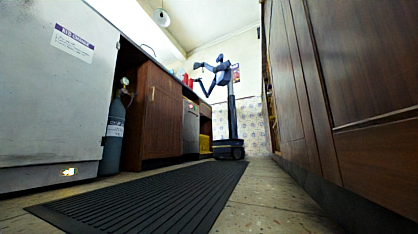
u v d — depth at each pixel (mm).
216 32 3415
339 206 241
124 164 1019
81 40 657
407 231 126
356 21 112
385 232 150
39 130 505
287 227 248
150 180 663
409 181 82
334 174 169
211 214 300
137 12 2625
